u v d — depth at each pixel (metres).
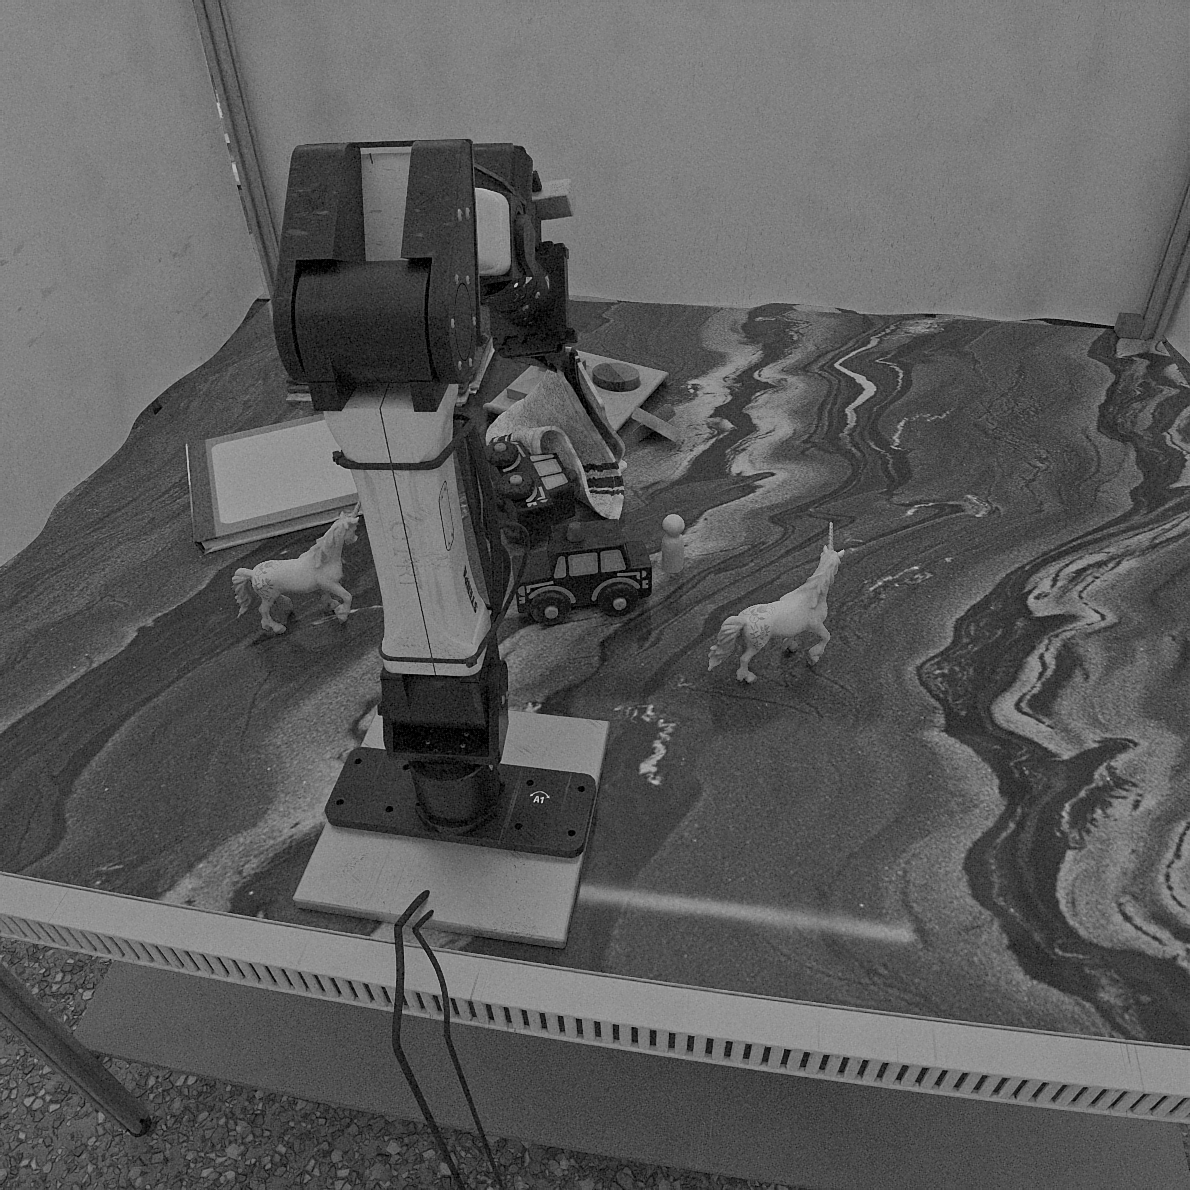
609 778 0.741
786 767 0.742
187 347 1.276
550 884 0.657
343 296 0.451
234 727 0.795
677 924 0.644
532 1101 1.047
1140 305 1.272
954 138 1.182
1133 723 0.760
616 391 1.169
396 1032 0.589
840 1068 0.598
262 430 1.127
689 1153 0.999
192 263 1.258
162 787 0.749
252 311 3.189
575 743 0.752
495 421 1.086
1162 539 0.938
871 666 0.821
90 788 0.750
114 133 1.081
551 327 0.843
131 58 1.090
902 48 1.116
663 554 0.916
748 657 0.789
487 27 1.185
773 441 1.099
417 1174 1.193
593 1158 1.202
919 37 1.104
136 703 0.820
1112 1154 0.972
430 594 0.563
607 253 1.366
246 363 1.304
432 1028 1.115
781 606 0.778
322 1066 1.084
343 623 0.889
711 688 0.809
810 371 1.223
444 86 1.247
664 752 0.758
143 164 1.135
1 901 0.675
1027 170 1.184
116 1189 1.182
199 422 1.186
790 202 1.282
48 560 0.982
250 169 1.327
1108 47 1.084
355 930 0.649
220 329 1.342
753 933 0.637
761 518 0.987
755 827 0.701
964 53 1.115
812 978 0.610
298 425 1.133
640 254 1.351
